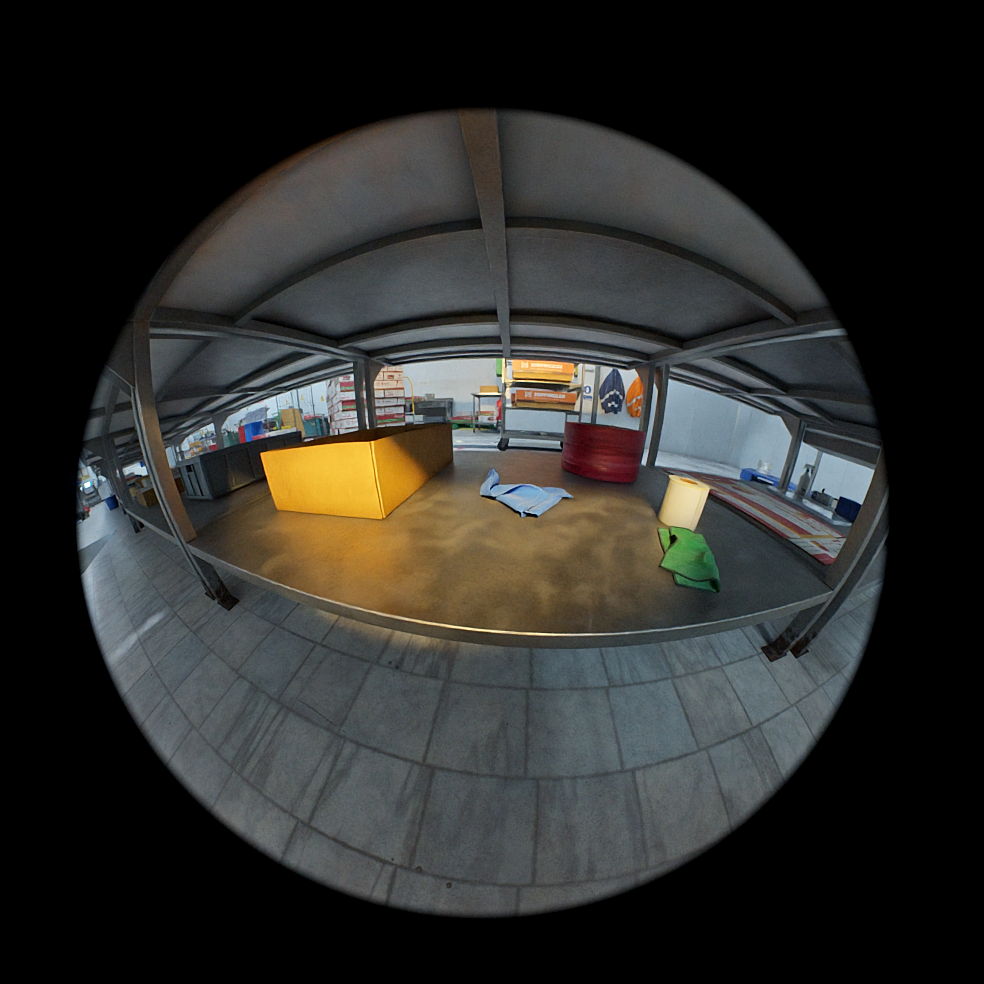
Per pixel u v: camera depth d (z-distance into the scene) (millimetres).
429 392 6623
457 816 145
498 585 279
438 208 186
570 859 81
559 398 1954
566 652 390
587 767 194
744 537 352
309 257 229
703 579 241
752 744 121
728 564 276
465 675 353
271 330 436
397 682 330
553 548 354
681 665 311
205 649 266
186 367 358
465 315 686
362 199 136
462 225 223
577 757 211
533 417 3848
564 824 126
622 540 370
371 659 366
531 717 279
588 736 238
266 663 300
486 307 621
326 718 244
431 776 194
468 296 540
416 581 282
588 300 497
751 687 208
